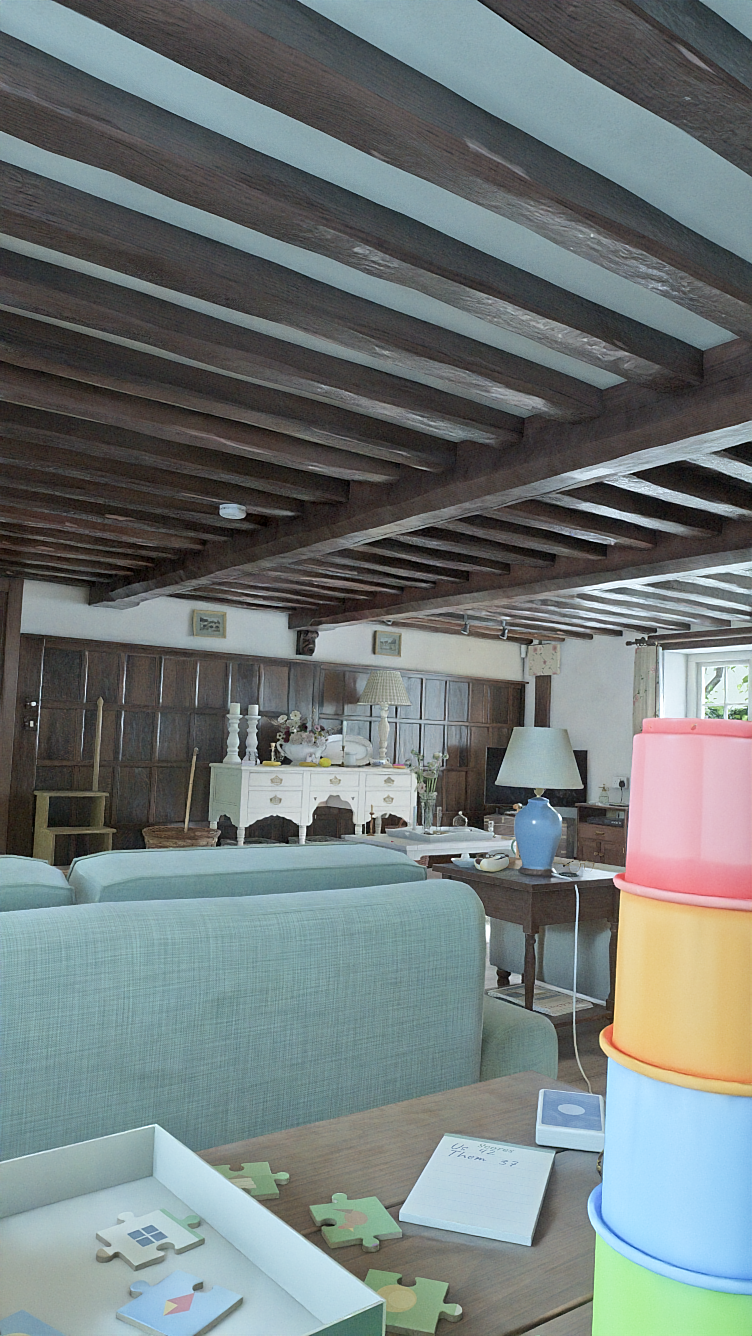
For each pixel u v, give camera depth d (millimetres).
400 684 7434
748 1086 341
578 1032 3528
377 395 2708
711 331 2392
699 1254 342
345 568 5500
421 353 2385
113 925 1097
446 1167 719
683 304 2067
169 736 6736
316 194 1787
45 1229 615
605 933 3482
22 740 6119
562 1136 774
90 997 1058
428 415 2837
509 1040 1472
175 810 6739
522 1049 1487
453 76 1511
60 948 1049
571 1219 658
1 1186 628
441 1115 835
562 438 2912
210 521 4313
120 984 1079
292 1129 793
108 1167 675
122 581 5949
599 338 2260
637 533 4464
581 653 8375
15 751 6090
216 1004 1148
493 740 8594
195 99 1583
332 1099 1248
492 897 3188
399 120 1493
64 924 1070
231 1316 530
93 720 6414
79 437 3212
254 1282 564
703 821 361
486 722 8553
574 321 2204
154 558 5535
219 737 6967
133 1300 535
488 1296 562
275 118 1626
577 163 1720
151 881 1252
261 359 2485
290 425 2954
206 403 2791
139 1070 1090
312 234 1841
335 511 3945
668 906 364
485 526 4294
